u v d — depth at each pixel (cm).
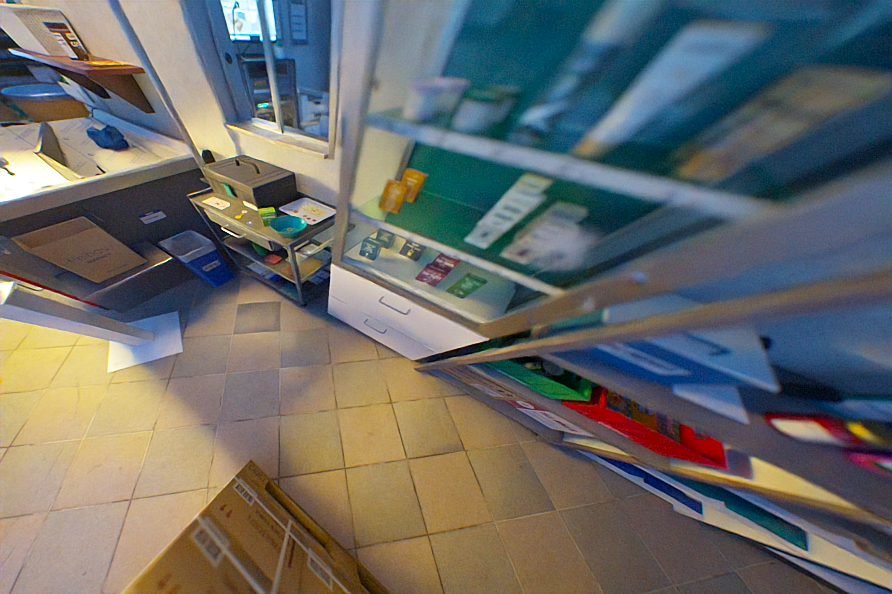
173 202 125.6
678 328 36.1
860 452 46.2
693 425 51.2
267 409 119.5
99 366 128.7
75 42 98.8
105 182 96.3
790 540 75.1
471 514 98.0
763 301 29.0
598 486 106.7
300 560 70.4
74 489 96.0
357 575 80.0
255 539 66.7
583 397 72.8
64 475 98.6
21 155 124.7
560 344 53.3
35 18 99.0
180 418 114.7
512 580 86.8
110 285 107.4
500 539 93.7
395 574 86.1
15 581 80.3
